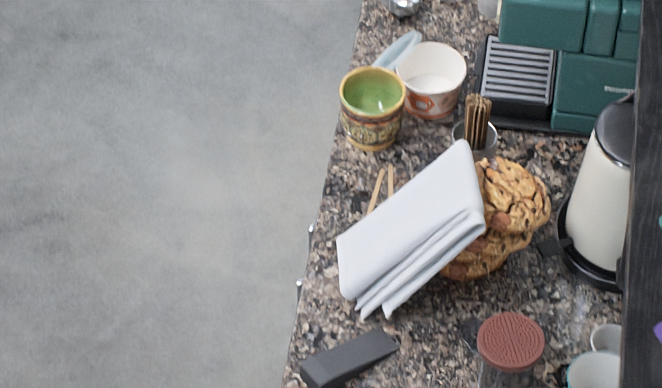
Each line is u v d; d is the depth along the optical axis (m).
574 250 2.113
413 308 2.086
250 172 3.415
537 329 1.949
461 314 2.081
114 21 3.700
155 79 3.585
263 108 3.531
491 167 2.041
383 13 2.430
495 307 2.088
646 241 1.457
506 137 2.274
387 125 2.207
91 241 3.296
